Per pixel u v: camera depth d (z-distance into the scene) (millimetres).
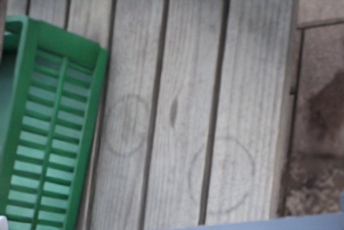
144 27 1114
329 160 1153
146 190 1091
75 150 1175
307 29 1212
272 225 79
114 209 1115
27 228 1236
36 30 1048
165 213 1045
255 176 948
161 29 1095
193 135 1026
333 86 1165
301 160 1187
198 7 1045
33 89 1266
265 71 956
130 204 1094
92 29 1194
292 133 1211
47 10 1280
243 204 956
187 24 1056
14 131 1049
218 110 1001
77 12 1224
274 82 944
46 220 1122
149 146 1091
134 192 1091
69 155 1133
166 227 1041
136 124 1103
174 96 1058
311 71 1196
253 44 973
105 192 1133
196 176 1014
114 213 1115
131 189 1096
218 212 982
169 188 1045
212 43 1021
